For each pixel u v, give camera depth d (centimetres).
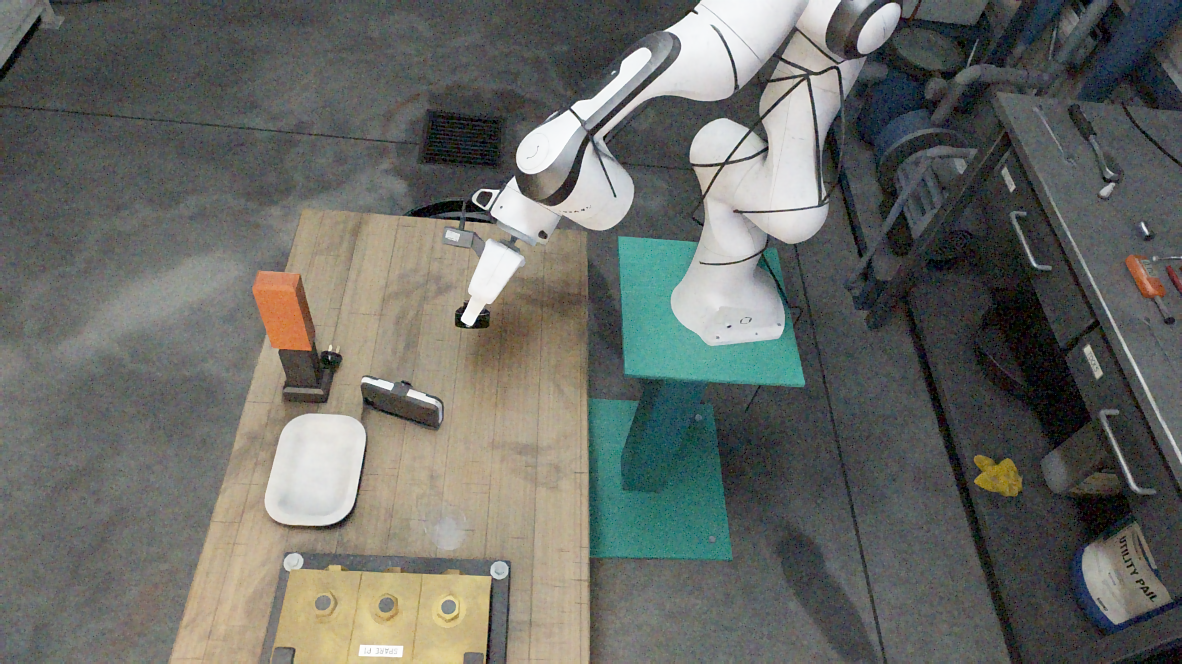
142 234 241.5
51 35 290.5
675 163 291.9
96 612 177.1
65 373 210.8
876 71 269.1
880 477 223.4
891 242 259.1
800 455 224.4
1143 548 165.1
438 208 208.1
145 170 257.1
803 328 252.5
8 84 272.6
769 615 196.0
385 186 266.4
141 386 211.4
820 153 119.2
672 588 196.9
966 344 227.9
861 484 221.3
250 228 248.3
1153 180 175.6
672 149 296.4
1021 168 180.8
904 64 259.8
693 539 204.0
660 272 157.5
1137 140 184.1
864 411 236.3
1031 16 246.7
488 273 102.7
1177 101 207.5
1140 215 167.7
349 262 136.0
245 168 263.2
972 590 206.7
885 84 272.1
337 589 97.5
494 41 322.5
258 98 284.4
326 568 101.3
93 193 248.7
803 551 207.2
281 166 265.8
